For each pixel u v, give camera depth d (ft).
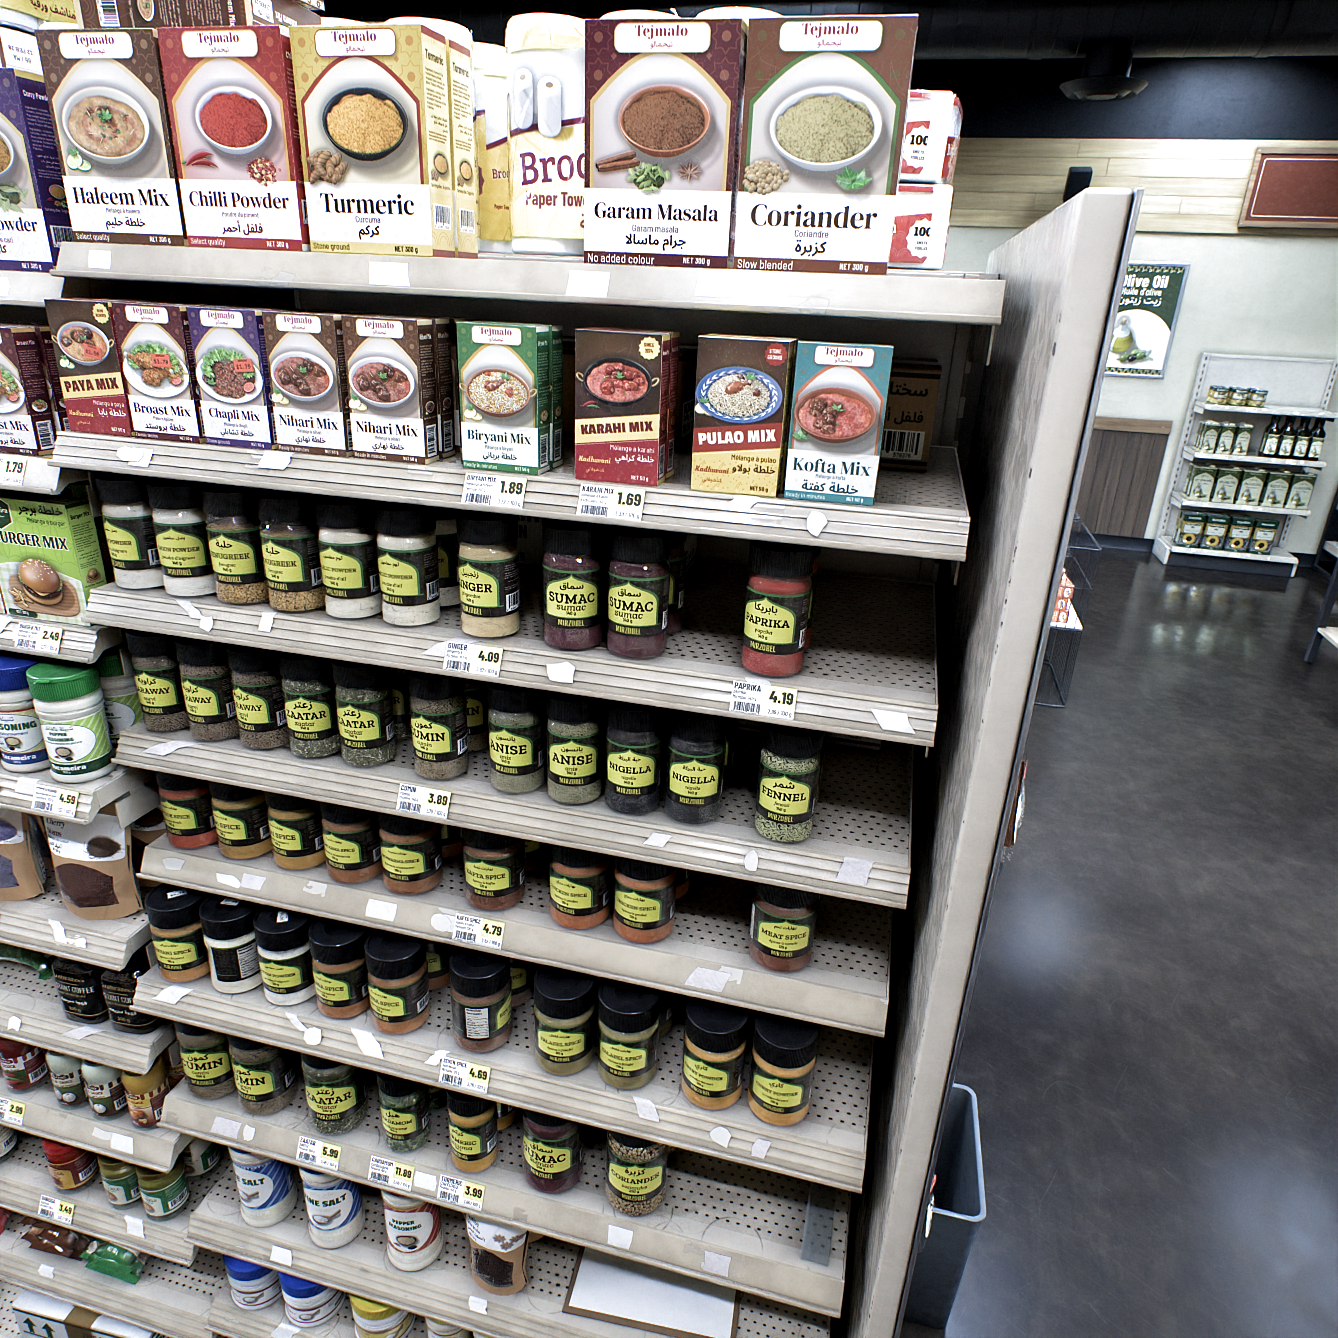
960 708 2.815
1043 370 2.013
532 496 2.755
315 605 3.216
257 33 2.669
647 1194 3.608
